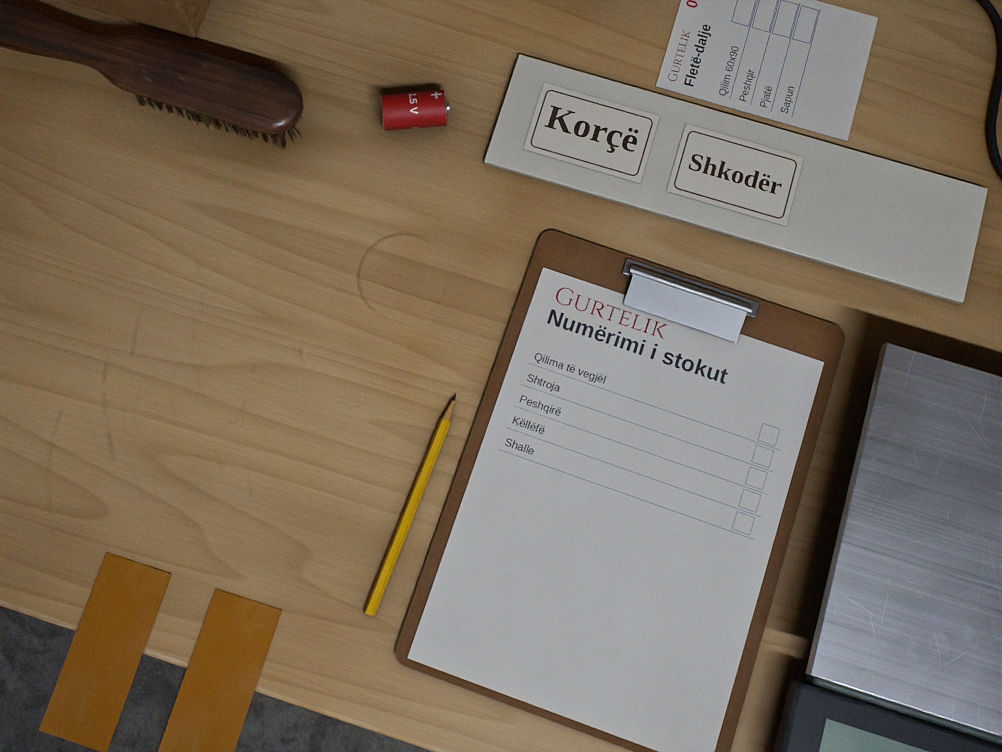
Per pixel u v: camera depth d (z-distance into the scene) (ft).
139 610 2.571
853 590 2.400
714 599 2.560
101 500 2.631
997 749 2.399
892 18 2.909
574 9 2.919
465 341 2.716
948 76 2.871
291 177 2.815
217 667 2.541
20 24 2.757
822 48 2.888
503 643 2.540
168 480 2.641
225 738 2.506
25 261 2.767
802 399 2.666
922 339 2.713
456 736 2.507
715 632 2.544
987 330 2.717
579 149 2.805
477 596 2.564
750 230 2.757
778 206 2.769
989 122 2.822
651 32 2.903
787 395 2.668
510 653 2.535
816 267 2.755
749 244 2.770
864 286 2.744
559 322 2.712
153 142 2.838
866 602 2.394
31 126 2.849
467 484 2.626
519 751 2.499
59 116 2.855
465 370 2.699
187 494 2.633
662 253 2.765
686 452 2.638
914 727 2.409
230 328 2.726
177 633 2.561
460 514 2.607
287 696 2.528
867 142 2.831
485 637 2.543
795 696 2.429
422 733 2.509
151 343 2.718
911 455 2.466
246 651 2.549
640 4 2.921
